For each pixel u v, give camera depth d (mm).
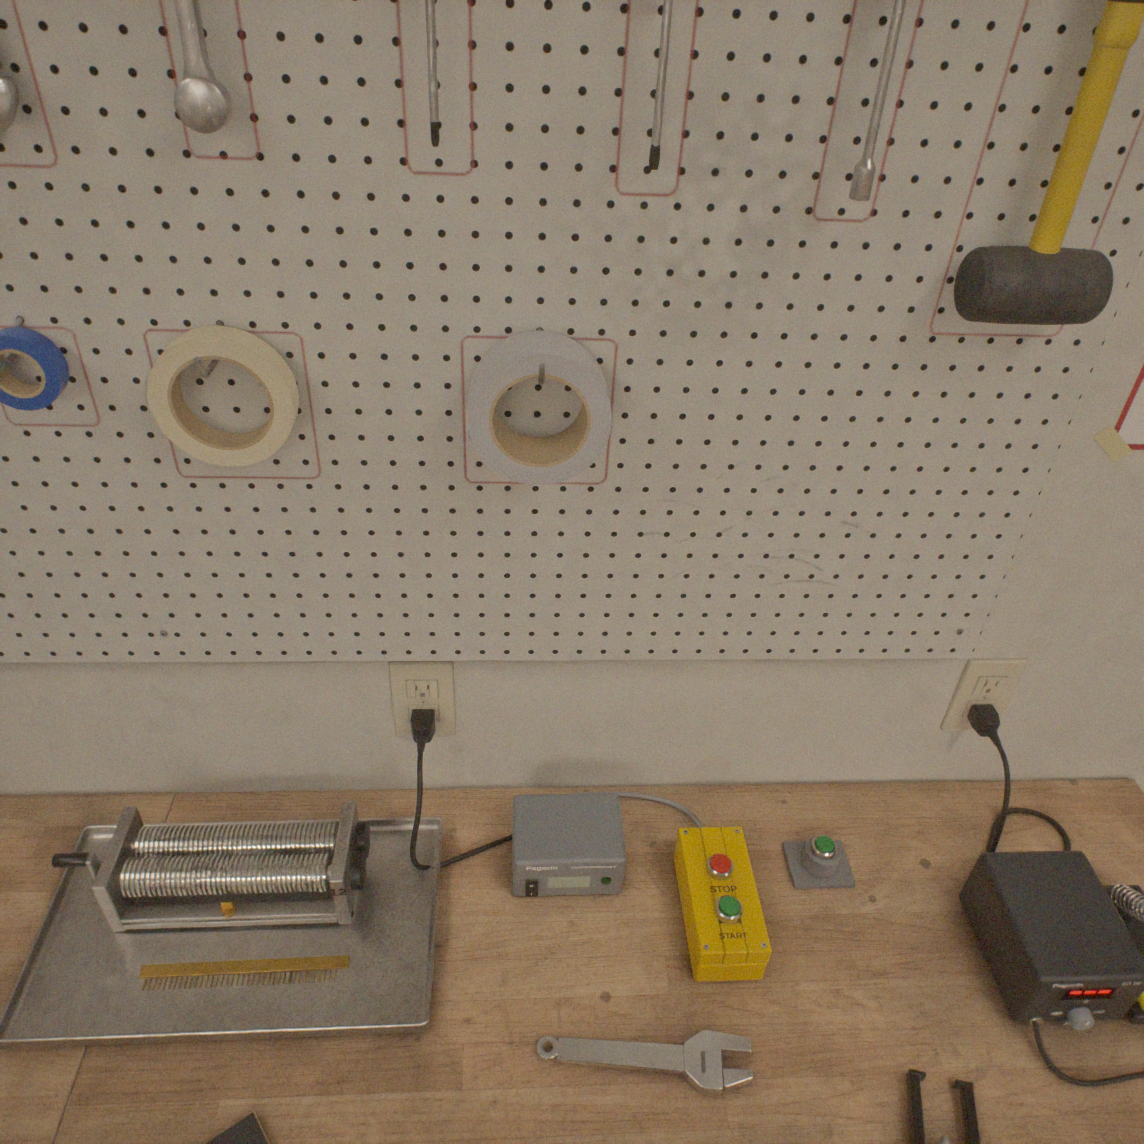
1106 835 1118
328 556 881
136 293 717
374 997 911
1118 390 848
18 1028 876
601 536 885
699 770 1143
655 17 623
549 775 1133
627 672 1033
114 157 657
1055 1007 906
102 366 752
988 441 844
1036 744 1149
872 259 734
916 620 975
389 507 851
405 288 727
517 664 1016
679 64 641
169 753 1071
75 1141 806
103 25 608
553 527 875
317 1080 855
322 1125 825
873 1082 877
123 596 897
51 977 916
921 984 957
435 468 829
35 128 643
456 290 730
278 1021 890
